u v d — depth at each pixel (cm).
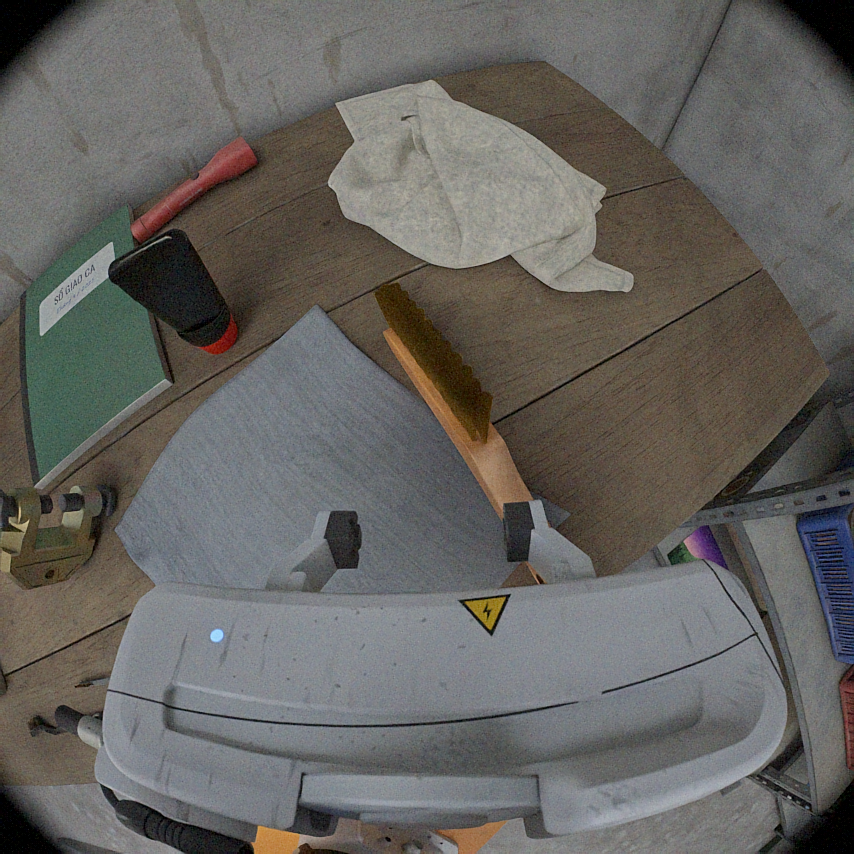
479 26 40.3
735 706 6.8
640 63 54.3
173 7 20.8
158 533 31.0
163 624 10.7
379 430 33.1
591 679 8.8
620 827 86.5
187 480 32.2
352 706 8.9
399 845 35.1
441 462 32.4
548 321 35.3
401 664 9.8
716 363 34.4
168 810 6.5
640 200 39.4
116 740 7.1
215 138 40.9
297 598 11.8
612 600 10.7
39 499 22.4
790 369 34.3
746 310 36.0
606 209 38.8
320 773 6.9
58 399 33.0
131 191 39.8
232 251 37.9
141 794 6.7
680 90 64.5
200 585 12.3
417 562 30.6
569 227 35.6
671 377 34.0
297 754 7.9
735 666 7.8
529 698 8.7
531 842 87.2
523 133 36.1
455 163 35.7
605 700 8.5
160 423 33.6
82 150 29.6
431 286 36.3
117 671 9.1
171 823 6.2
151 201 40.9
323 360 34.6
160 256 22.8
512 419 33.2
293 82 39.0
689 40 48.2
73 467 32.6
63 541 26.4
